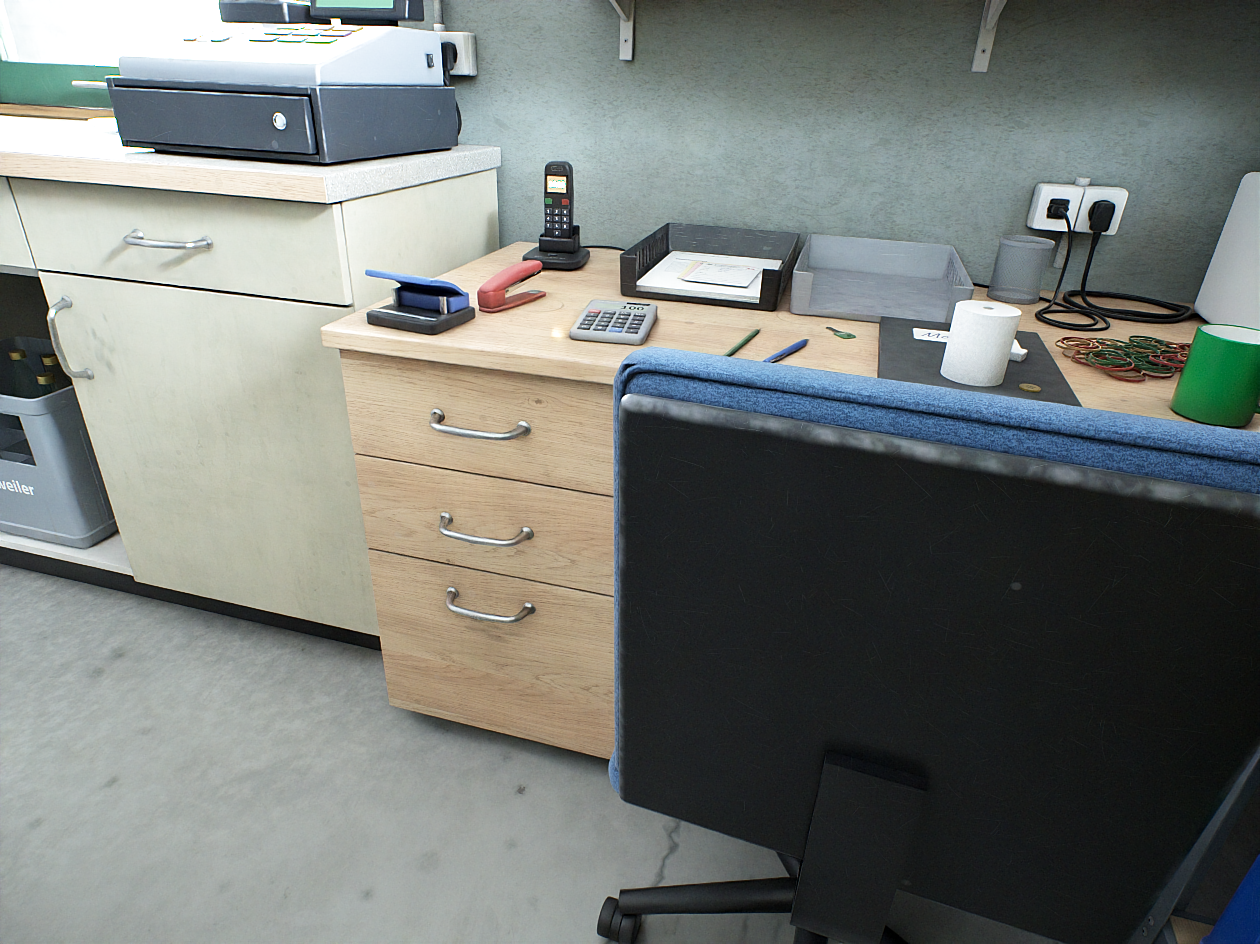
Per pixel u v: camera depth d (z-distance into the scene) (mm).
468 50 1468
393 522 1178
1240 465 401
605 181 1536
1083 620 442
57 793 1242
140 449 1407
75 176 1151
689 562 520
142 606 1673
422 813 1232
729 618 533
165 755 1317
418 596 1232
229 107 1113
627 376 498
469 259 1509
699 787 637
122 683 1465
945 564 455
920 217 1411
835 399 459
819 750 568
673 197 1514
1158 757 471
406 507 1158
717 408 464
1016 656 470
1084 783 500
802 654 527
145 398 1349
